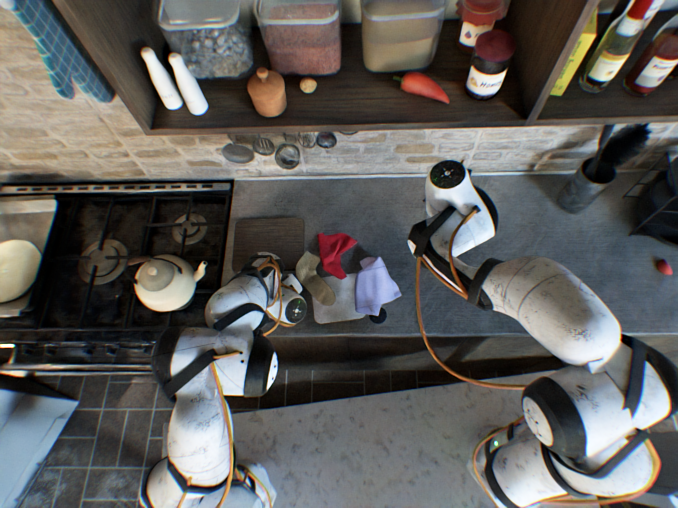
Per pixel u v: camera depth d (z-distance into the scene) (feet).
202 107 2.998
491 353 5.582
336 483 3.830
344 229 4.982
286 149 4.583
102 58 2.455
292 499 3.796
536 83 2.729
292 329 4.526
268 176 5.342
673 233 4.688
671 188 4.186
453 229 2.734
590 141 4.668
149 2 3.017
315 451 3.944
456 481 3.794
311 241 4.939
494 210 2.760
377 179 5.242
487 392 4.083
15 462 6.349
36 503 6.631
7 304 4.779
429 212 3.178
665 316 4.401
